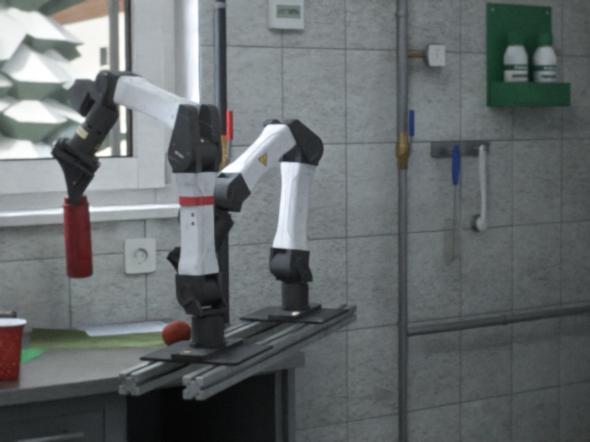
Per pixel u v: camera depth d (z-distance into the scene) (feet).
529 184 12.922
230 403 9.753
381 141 11.870
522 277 12.941
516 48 12.428
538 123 12.945
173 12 11.097
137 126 10.901
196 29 10.810
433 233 12.271
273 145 9.545
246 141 11.074
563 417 13.378
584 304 13.452
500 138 12.674
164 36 11.062
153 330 10.077
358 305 11.830
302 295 9.814
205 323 8.213
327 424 11.715
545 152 13.020
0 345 8.134
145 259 10.592
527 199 12.918
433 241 12.277
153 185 11.012
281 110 11.252
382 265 11.957
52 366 8.656
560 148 13.133
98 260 10.371
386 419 12.087
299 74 11.334
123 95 8.497
